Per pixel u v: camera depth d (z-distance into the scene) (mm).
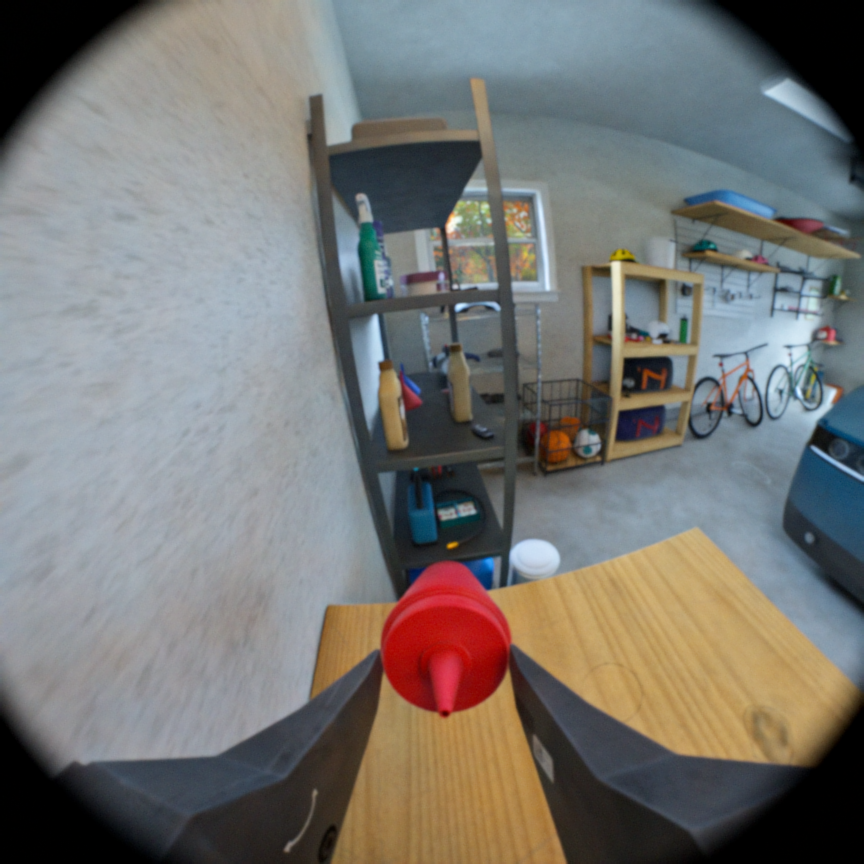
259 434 290
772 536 1036
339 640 318
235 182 220
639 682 207
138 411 131
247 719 146
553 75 1003
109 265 101
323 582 387
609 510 1647
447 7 605
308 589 334
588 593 336
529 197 1828
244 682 163
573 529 1572
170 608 125
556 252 1934
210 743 106
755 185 1523
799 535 743
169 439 158
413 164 555
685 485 1668
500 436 801
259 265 296
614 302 1698
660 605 283
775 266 1874
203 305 198
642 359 1913
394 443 783
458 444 788
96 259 92
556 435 2063
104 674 69
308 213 469
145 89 87
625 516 1565
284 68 277
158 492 141
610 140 1507
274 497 302
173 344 164
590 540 1466
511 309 610
